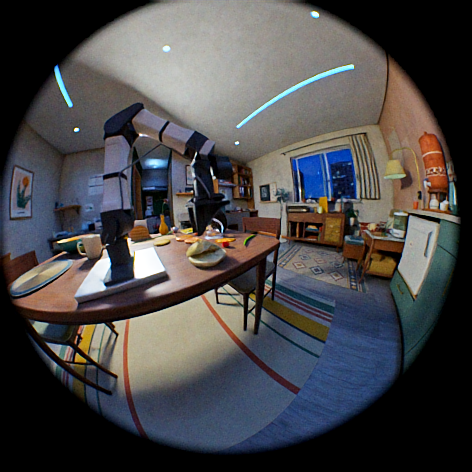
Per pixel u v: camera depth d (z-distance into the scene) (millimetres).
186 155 271
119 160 153
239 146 2215
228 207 3049
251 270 649
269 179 2719
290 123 1275
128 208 205
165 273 197
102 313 67
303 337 377
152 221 2644
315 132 1331
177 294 155
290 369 204
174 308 731
